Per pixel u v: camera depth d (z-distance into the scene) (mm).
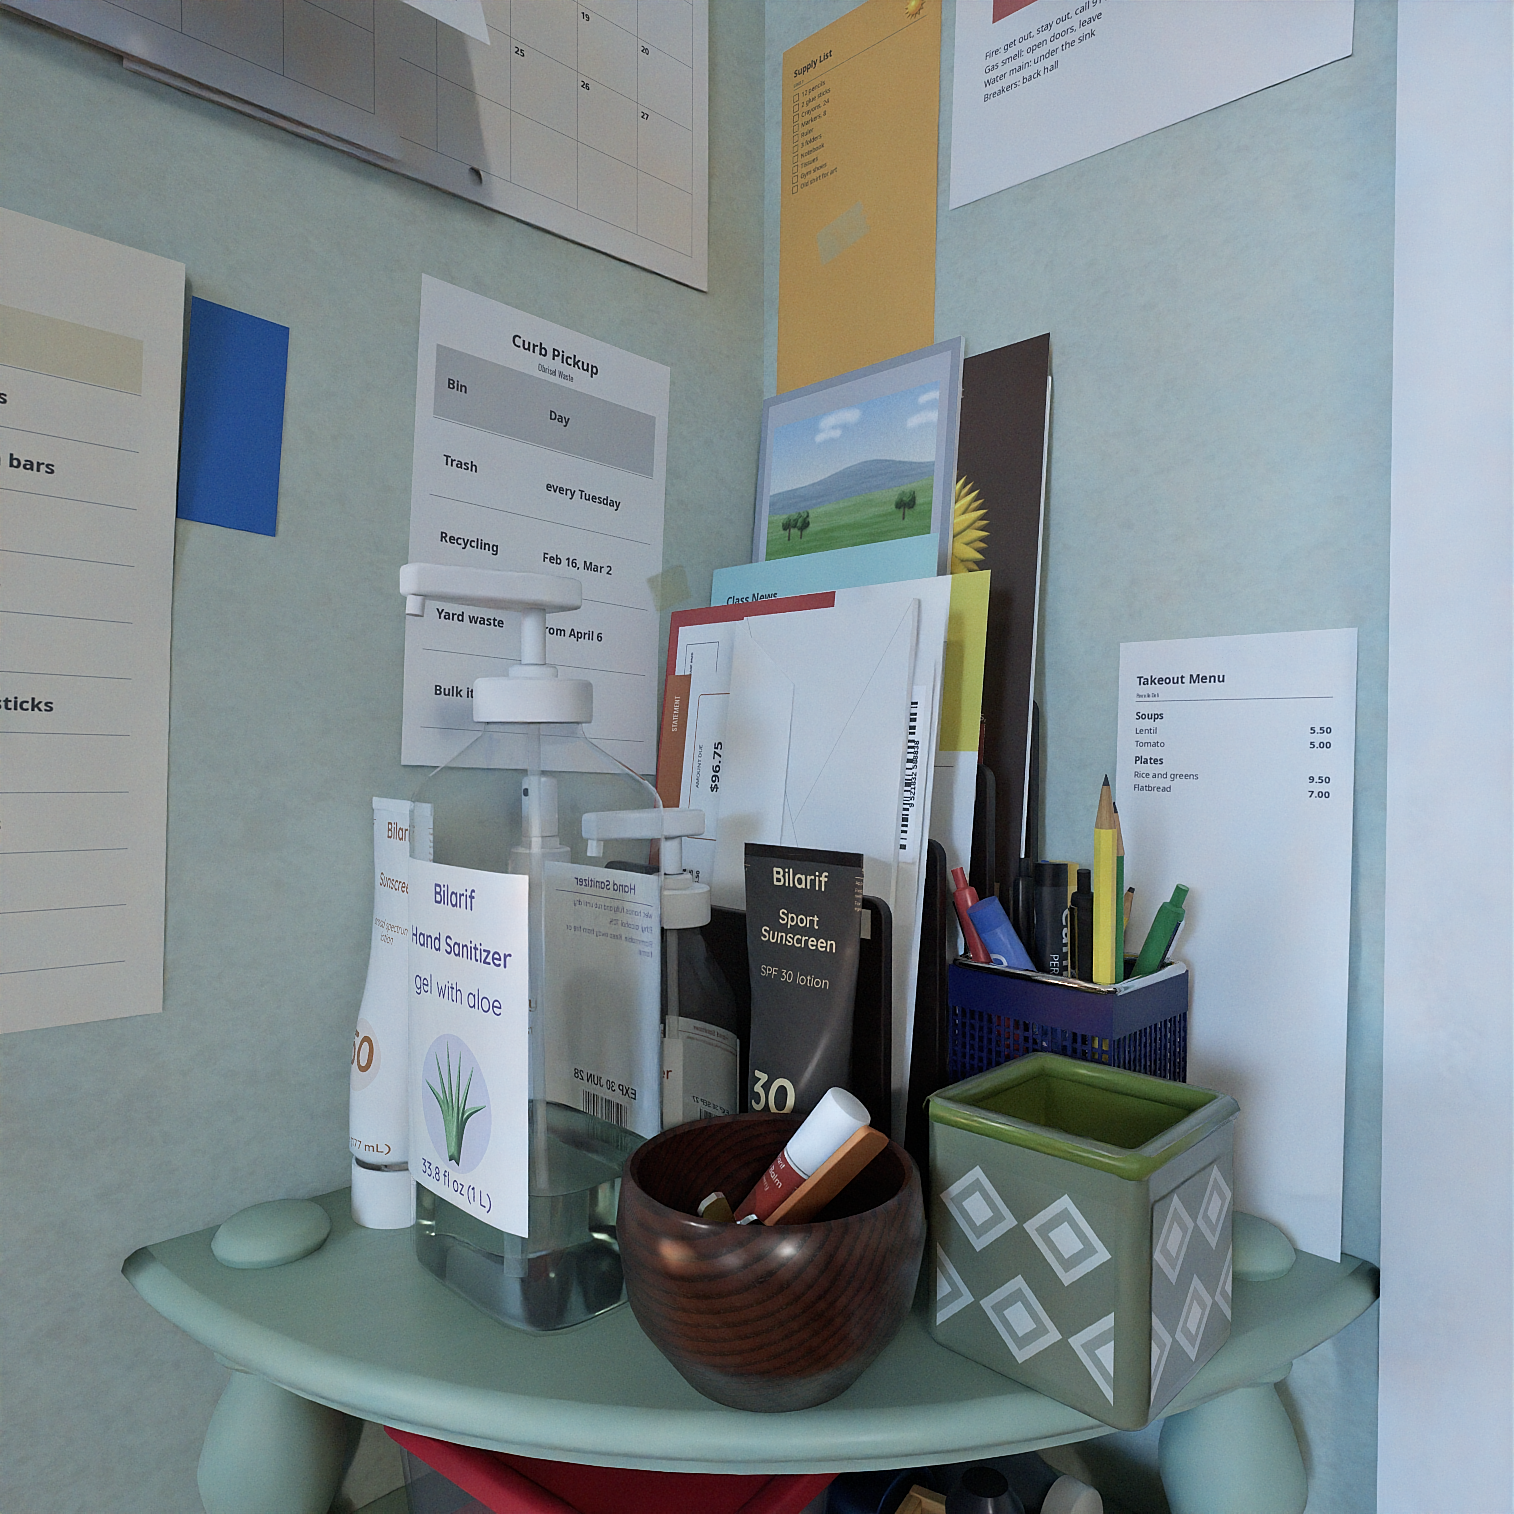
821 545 560
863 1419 299
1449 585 356
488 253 491
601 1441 297
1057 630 480
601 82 530
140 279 386
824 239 578
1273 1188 406
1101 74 461
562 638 521
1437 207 357
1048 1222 305
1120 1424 291
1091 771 469
